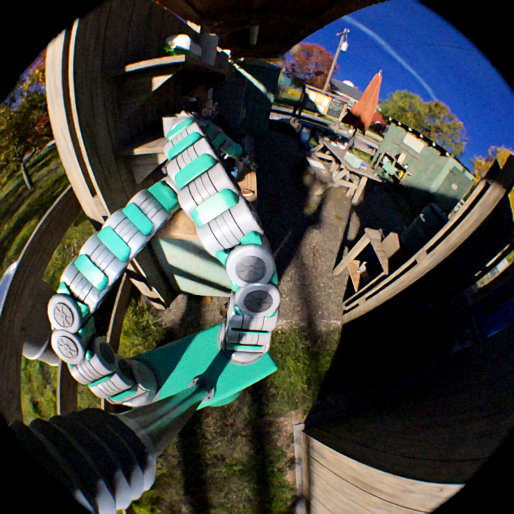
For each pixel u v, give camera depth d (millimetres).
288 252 2034
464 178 2246
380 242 1361
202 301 1515
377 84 1563
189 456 719
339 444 611
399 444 368
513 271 828
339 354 1424
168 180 369
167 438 95
